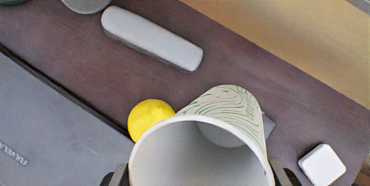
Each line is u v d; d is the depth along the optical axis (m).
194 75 0.507
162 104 0.441
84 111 0.479
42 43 0.505
